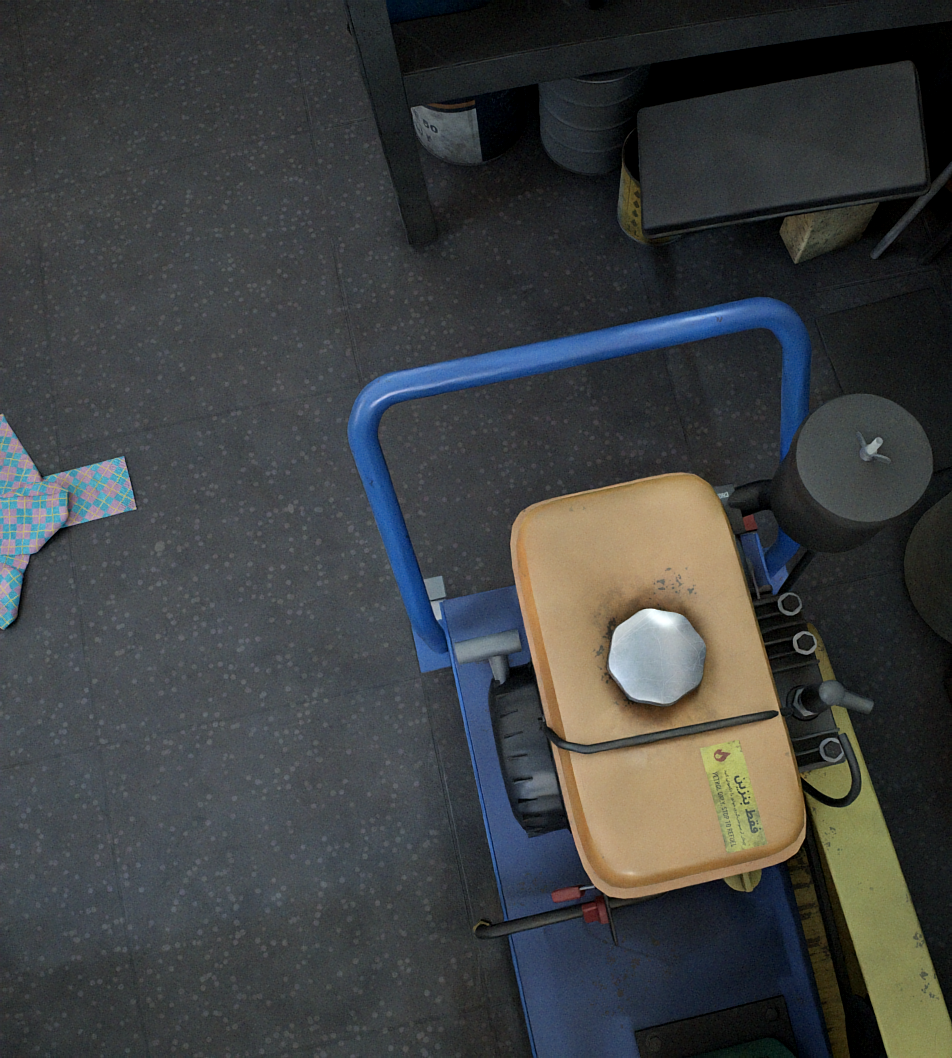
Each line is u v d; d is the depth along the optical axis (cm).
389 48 96.3
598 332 78.4
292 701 118.8
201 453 124.9
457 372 77.5
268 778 117.0
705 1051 93.2
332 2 138.7
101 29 137.7
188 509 123.4
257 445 125.2
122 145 133.7
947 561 108.5
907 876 115.6
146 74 136.1
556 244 131.2
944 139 129.3
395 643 120.4
